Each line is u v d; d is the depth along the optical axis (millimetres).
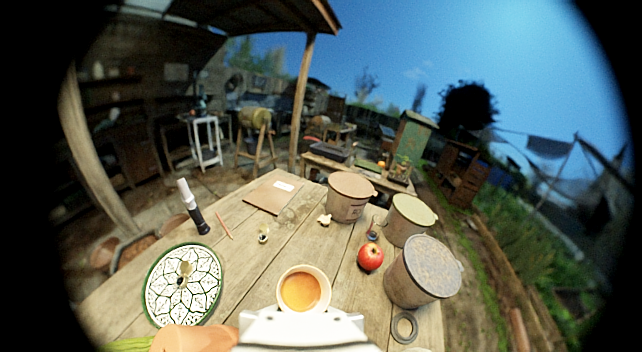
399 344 145
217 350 50
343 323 63
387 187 1151
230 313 139
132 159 582
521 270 747
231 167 1857
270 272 235
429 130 1446
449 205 2510
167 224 553
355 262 310
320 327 57
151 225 580
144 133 667
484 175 1960
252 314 68
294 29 1181
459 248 1400
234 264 218
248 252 255
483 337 395
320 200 509
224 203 351
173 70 847
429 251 235
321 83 4459
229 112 2331
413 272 188
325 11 745
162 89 836
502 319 445
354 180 443
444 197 2844
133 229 247
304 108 4600
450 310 694
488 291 775
